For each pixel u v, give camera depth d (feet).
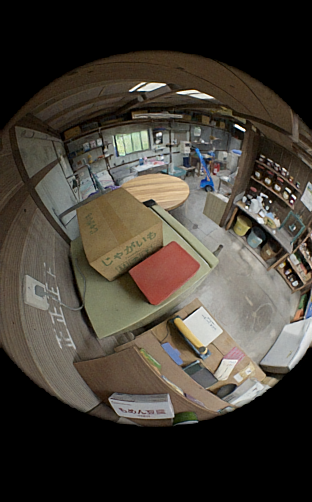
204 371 1.150
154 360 1.059
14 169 0.533
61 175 3.320
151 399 0.220
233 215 6.432
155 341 1.304
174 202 5.946
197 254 1.585
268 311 3.735
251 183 5.529
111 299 1.276
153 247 1.469
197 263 1.256
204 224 8.048
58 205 2.308
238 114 1.196
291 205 3.248
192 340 1.847
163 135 8.648
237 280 5.372
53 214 1.859
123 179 8.228
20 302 0.387
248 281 5.194
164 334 2.380
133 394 0.281
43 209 1.438
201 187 10.831
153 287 1.138
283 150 2.191
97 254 1.032
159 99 4.050
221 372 1.246
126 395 0.254
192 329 2.267
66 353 0.475
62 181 3.291
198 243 1.702
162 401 0.190
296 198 2.928
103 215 1.375
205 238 7.307
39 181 1.401
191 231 7.741
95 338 1.096
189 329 2.278
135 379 0.403
